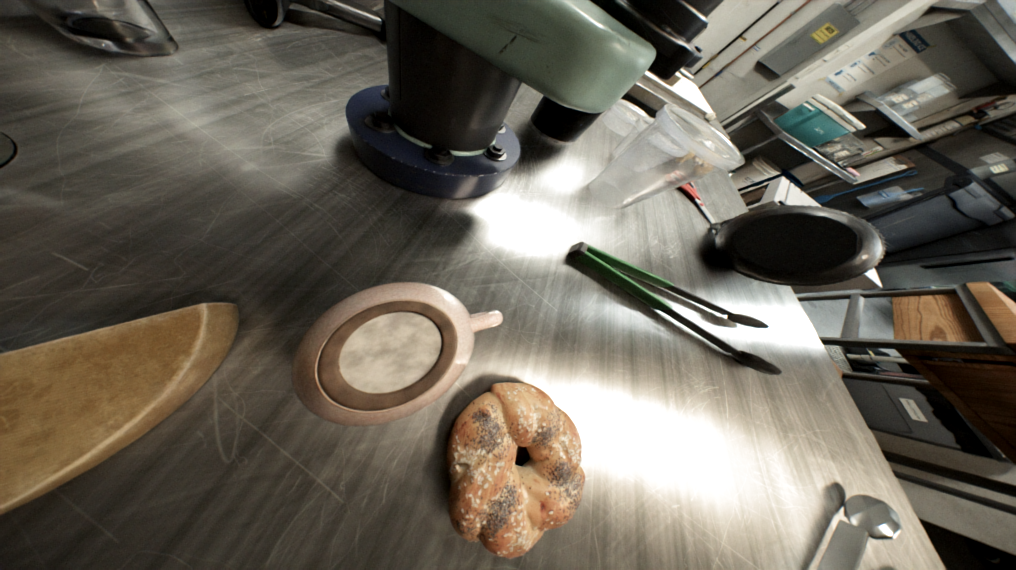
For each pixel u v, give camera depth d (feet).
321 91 0.822
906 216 6.171
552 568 0.423
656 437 0.622
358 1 1.271
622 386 0.663
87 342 0.308
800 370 1.020
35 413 0.270
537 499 0.405
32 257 0.386
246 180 0.574
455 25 0.361
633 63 0.355
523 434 0.447
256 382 0.407
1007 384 1.661
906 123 5.401
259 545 0.328
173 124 0.579
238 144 0.613
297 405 0.411
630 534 0.492
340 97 0.842
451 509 0.379
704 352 0.857
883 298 10.696
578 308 0.748
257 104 0.698
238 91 0.697
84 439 0.275
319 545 0.346
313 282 0.515
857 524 0.668
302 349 0.299
